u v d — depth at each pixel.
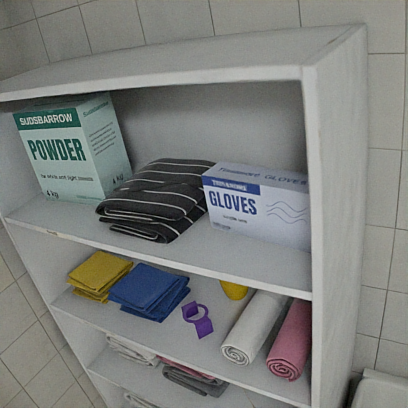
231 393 1.149
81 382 1.600
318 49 0.458
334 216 0.538
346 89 0.524
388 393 1.069
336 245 0.580
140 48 0.866
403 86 0.673
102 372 1.307
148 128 1.052
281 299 0.937
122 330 1.021
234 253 0.683
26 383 1.347
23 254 1.068
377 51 0.665
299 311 0.861
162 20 0.863
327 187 0.478
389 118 0.719
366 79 0.678
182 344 0.944
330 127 0.459
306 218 0.609
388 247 0.871
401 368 1.049
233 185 0.674
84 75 0.636
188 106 0.945
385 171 0.781
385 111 0.717
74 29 1.011
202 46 0.672
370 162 0.789
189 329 0.985
